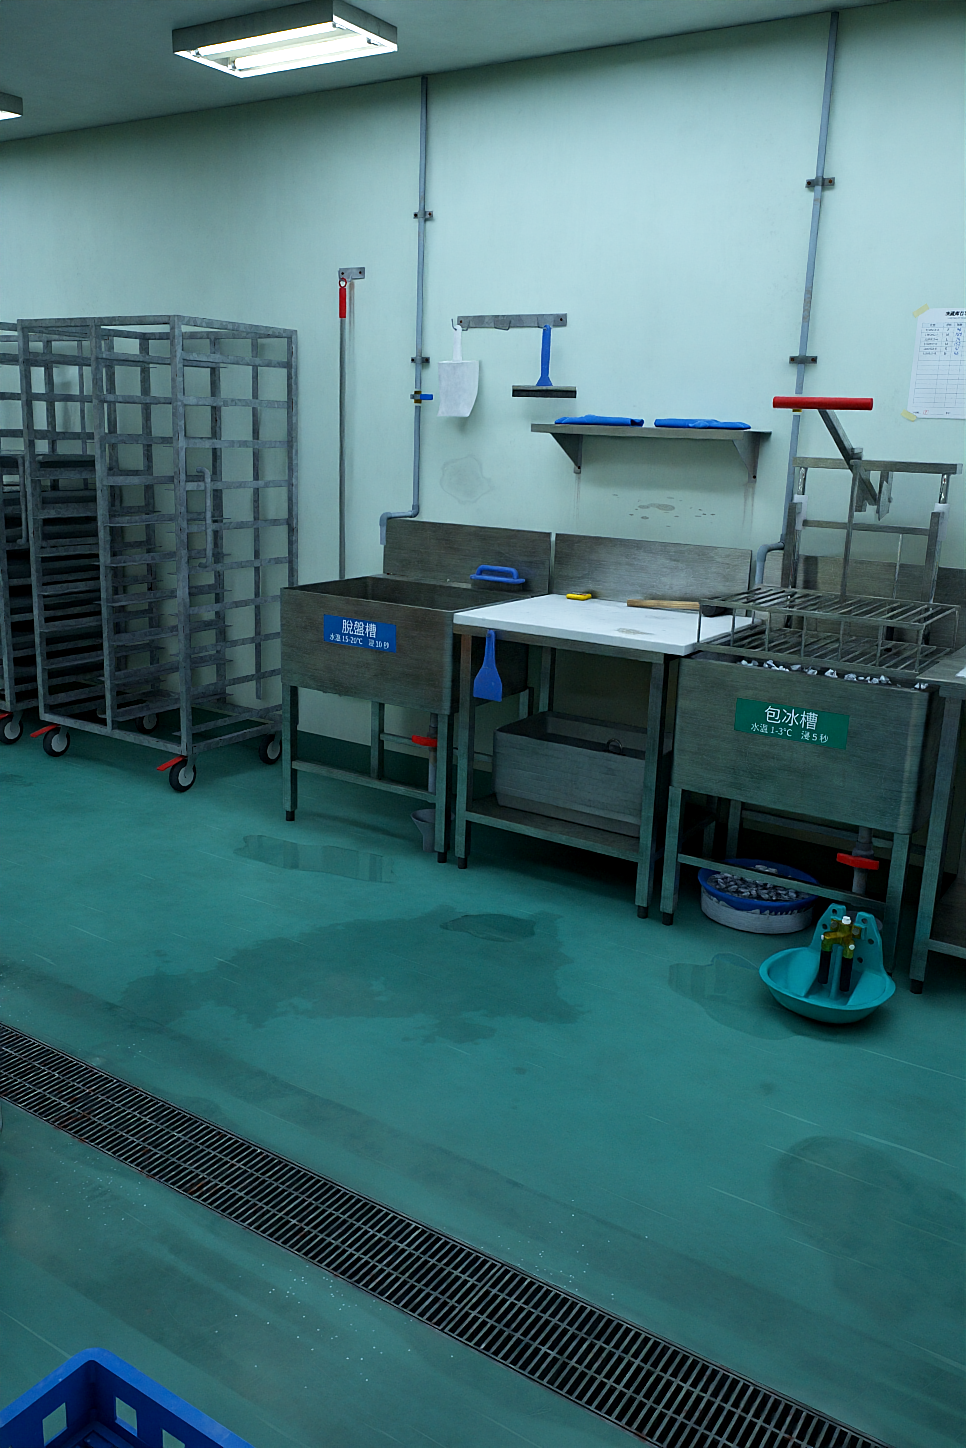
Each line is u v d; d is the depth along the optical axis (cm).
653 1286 195.7
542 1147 232.5
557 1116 243.1
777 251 349.0
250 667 500.6
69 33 371.1
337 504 458.4
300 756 494.1
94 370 425.3
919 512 340.5
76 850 381.3
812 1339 185.4
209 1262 197.7
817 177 335.5
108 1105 241.9
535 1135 236.3
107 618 446.8
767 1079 259.8
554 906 349.8
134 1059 259.1
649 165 365.6
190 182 469.6
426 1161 226.8
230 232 462.9
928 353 331.2
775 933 334.5
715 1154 232.1
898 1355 182.8
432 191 409.6
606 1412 171.0
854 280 338.6
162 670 474.1
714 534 375.9
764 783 312.9
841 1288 196.8
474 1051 267.3
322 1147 230.1
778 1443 166.2
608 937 329.7
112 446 513.4
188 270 478.7
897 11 319.9
